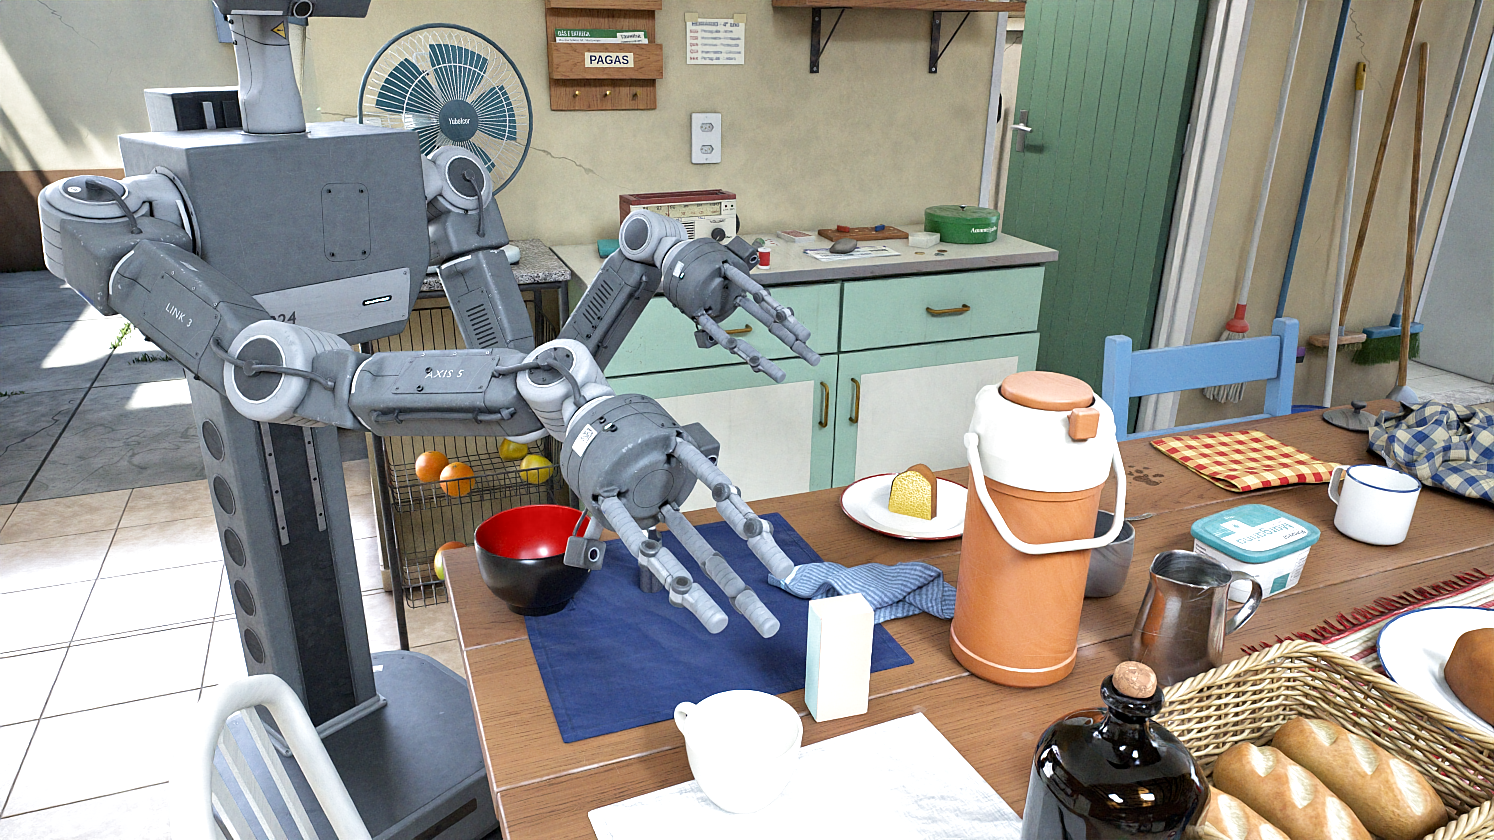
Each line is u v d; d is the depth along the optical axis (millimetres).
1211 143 3056
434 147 1987
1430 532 1269
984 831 780
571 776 830
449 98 1962
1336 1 3002
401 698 1728
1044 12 3586
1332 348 3326
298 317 1227
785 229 2591
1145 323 3357
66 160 5515
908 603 1081
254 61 1181
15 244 5554
